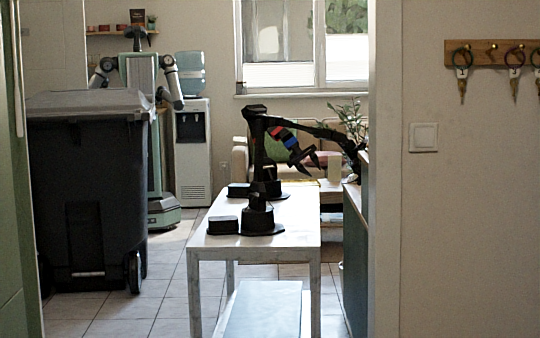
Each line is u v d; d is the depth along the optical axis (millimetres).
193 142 6245
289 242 2580
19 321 1327
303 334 3122
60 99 4178
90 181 3938
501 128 1945
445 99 1930
